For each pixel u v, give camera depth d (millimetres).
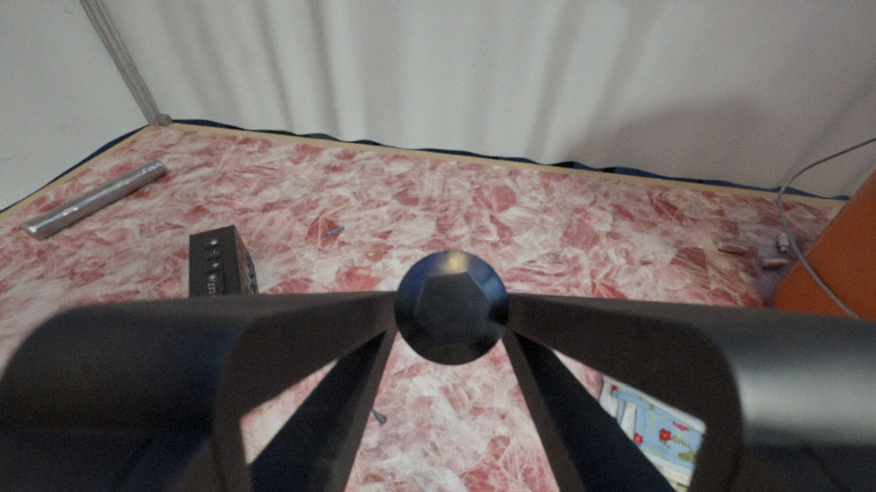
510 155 639
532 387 76
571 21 481
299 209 504
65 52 535
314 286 404
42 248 428
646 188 582
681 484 275
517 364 86
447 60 542
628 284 427
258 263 426
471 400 318
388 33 522
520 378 84
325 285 406
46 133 521
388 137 642
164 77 636
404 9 494
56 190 511
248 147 622
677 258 464
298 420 66
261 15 537
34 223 423
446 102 589
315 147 632
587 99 556
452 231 484
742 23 456
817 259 354
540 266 443
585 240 482
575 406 69
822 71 478
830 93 492
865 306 306
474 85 566
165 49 605
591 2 458
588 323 53
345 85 588
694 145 572
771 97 511
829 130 532
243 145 627
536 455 288
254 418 299
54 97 529
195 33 574
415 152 638
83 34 549
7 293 379
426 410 310
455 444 291
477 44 524
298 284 405
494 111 584
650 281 433
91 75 573
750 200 571
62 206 448
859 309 311
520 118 589
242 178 553
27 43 490
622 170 1999
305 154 613
